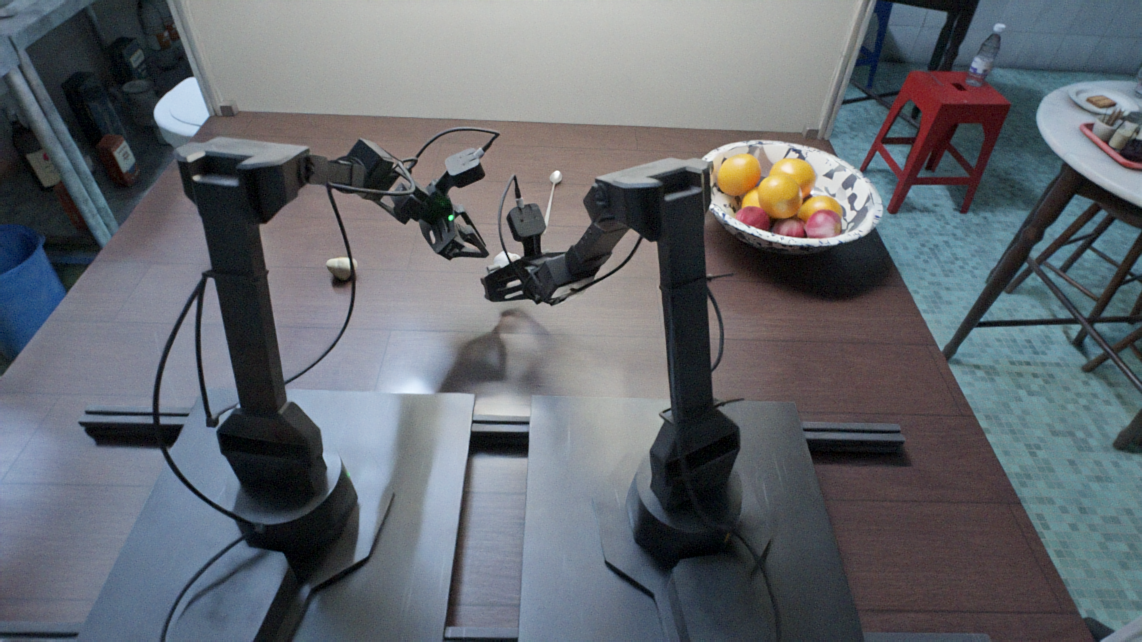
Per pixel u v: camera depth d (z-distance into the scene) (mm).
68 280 2223
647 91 1541
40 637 711
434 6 1407
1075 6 3567
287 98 1548
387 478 853
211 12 1413
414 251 1232
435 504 830
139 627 712
